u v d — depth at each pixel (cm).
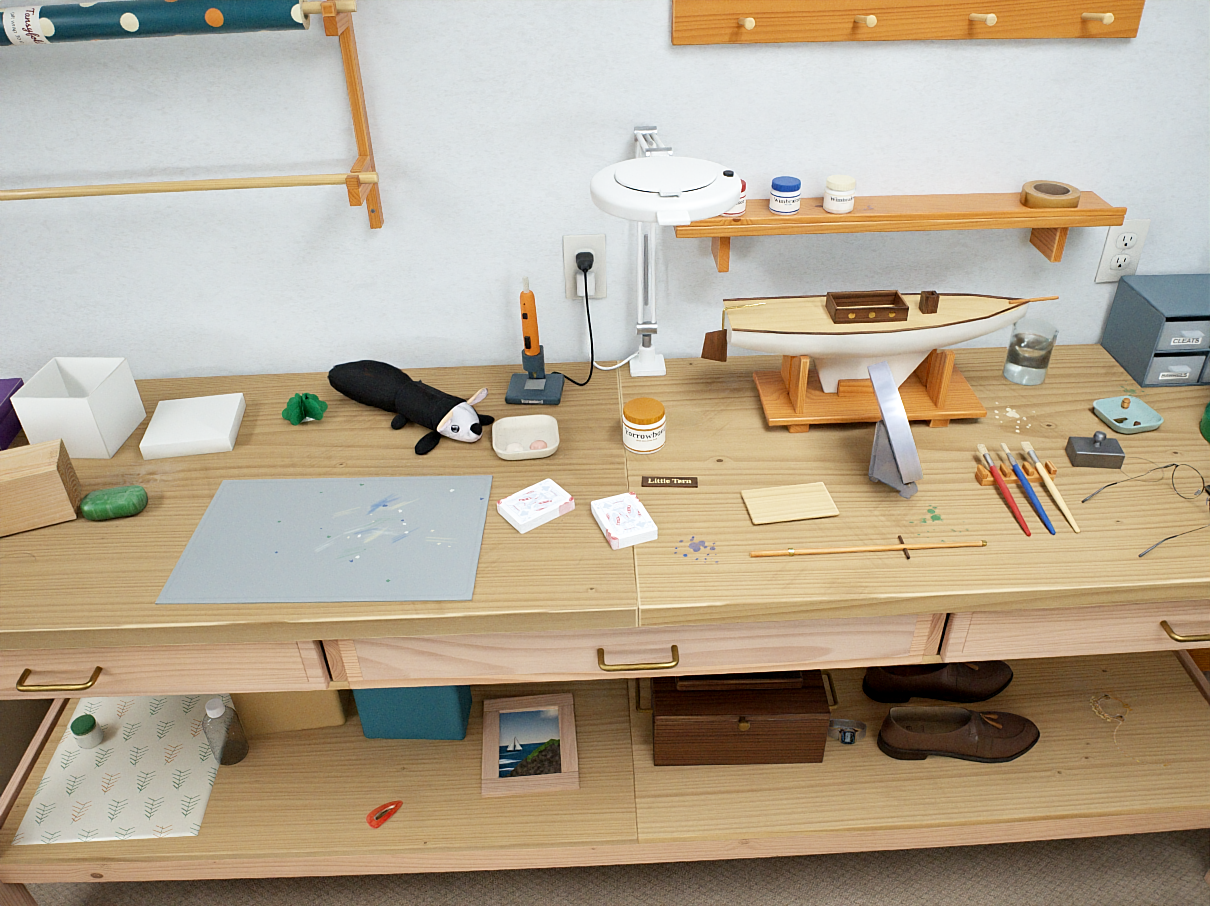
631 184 107.2
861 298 144.1
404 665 123.4
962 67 141.9
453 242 154.9
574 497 133.9
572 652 123.1
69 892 180.2
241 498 134.8
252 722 172.5
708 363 164.6
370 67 138.9
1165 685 179.0
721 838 156.6
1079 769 164.1
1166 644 127.2
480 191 150.2
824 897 177.2
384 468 140.7
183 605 117.2
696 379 160.2
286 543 126.4
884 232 156.6
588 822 158.3
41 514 129.2
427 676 124.7
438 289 159.5
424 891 180.0
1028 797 159.8
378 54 137.9
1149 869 179.4
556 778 164.2
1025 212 143.3
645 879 181.2
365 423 151.1
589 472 138.8
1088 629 124.6
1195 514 127.5
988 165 150.7
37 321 159.7
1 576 122.3
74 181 146.5
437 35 136.8
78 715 178.7
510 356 167.3
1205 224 157.7
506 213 152.4
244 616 115.5
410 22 135.6
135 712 179.2
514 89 141.5
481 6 134.8
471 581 119.5
